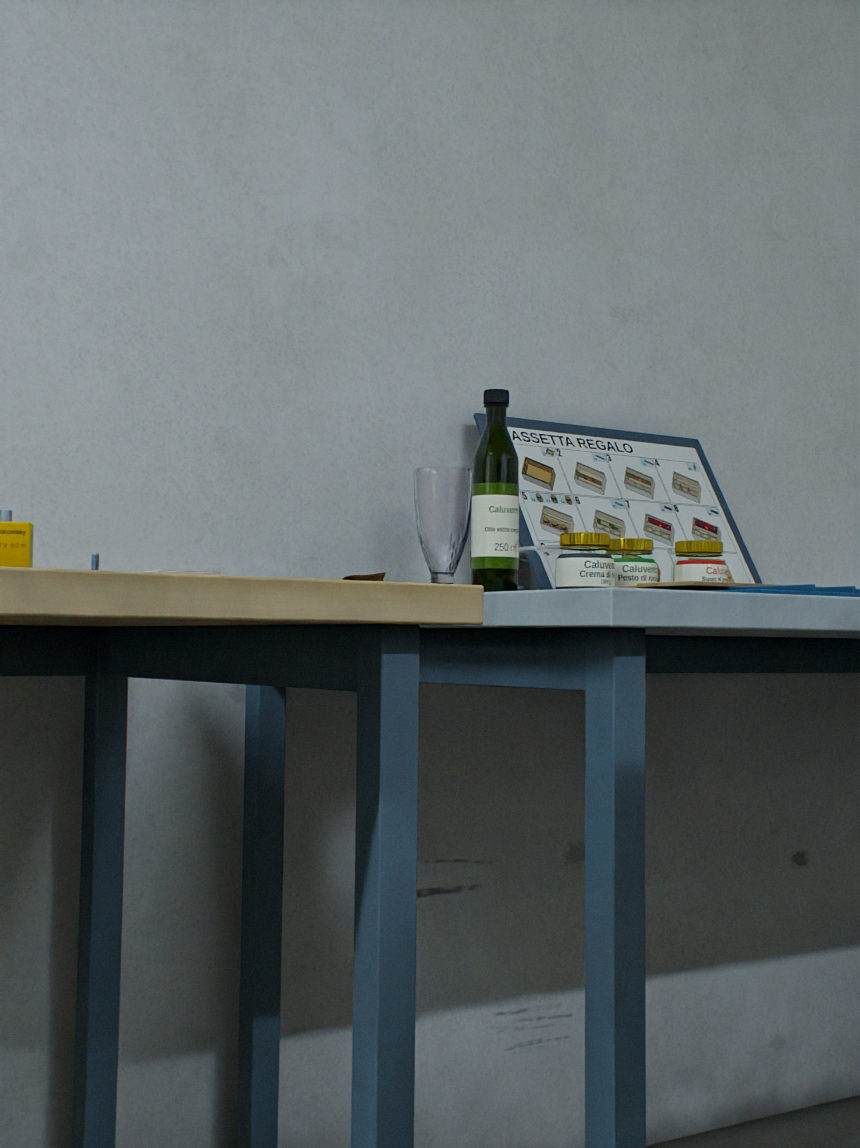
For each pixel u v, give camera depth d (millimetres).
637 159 2400
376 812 1245
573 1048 2270
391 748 1249
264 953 1882
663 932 2384
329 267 2060
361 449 2081
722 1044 2451
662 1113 2370
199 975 1917
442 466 2161
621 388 2367
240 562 1967
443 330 2169
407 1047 1250
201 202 1951
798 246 2614
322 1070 2017
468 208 2202
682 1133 2393
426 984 2118
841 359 2672
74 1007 1821
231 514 1961
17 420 1801
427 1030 2117
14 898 1782
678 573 1890
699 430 2464
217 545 1948
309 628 1359
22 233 1812
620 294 2371
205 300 1949
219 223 1965
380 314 2107
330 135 2068
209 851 1929
